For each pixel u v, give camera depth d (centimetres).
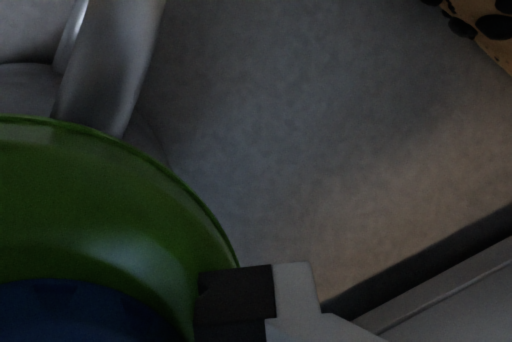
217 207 18.2
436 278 18.6
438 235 19.8
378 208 19.1
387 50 17.6
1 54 15.8
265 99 17.4
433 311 17.7
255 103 17.4
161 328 9.8
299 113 17.7
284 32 16.9
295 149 18.0
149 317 9.9
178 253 9.8
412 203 19.3
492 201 19.8
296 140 17.9
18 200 9.1
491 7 14.5
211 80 16.9
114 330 9.1
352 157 18.4
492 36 15.0
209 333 8.4
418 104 18.2
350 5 17.0
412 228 19.6
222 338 8.4
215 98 17.1
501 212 20.0
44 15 15.7
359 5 17.0
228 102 17.2
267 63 17.1
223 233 11.3
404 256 19.9
